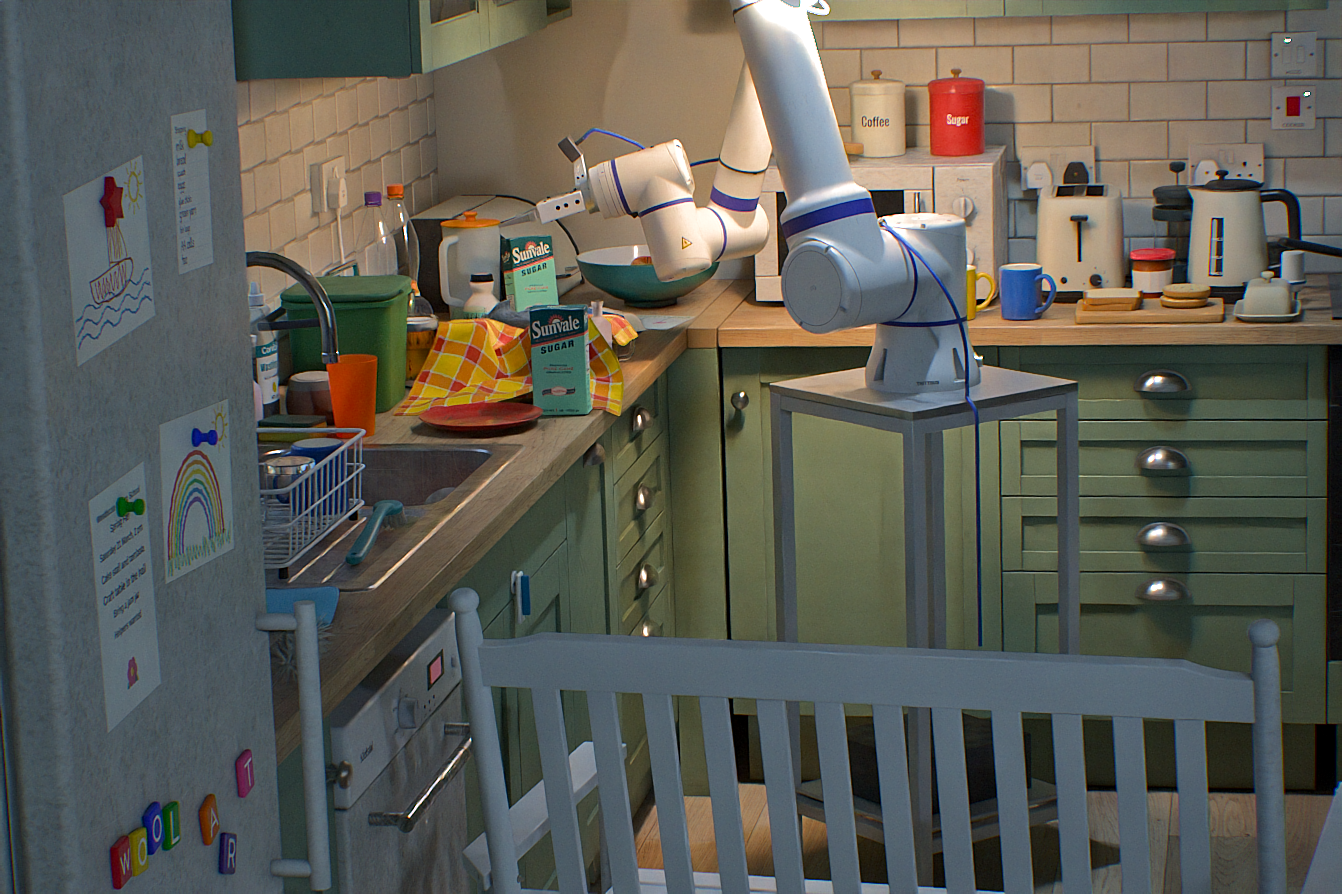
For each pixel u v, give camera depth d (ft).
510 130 22.554
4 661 9.358
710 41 22.187
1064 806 12.496
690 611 20.881
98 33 9.572
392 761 13.931
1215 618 20.461
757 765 21.378
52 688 9.308
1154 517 20.400
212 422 10.616
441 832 14.756
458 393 18.204
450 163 22.675
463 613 12.825
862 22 21.963
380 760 13.678
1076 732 12.336
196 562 10.459
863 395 18.654
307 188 19.569
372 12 18.021
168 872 10.204
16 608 9.276
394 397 18.210
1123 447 20.346
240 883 10.925
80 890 9.450
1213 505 20.294
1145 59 21.684
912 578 18.346
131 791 9.867
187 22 10.365
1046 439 20.395
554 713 12.952
